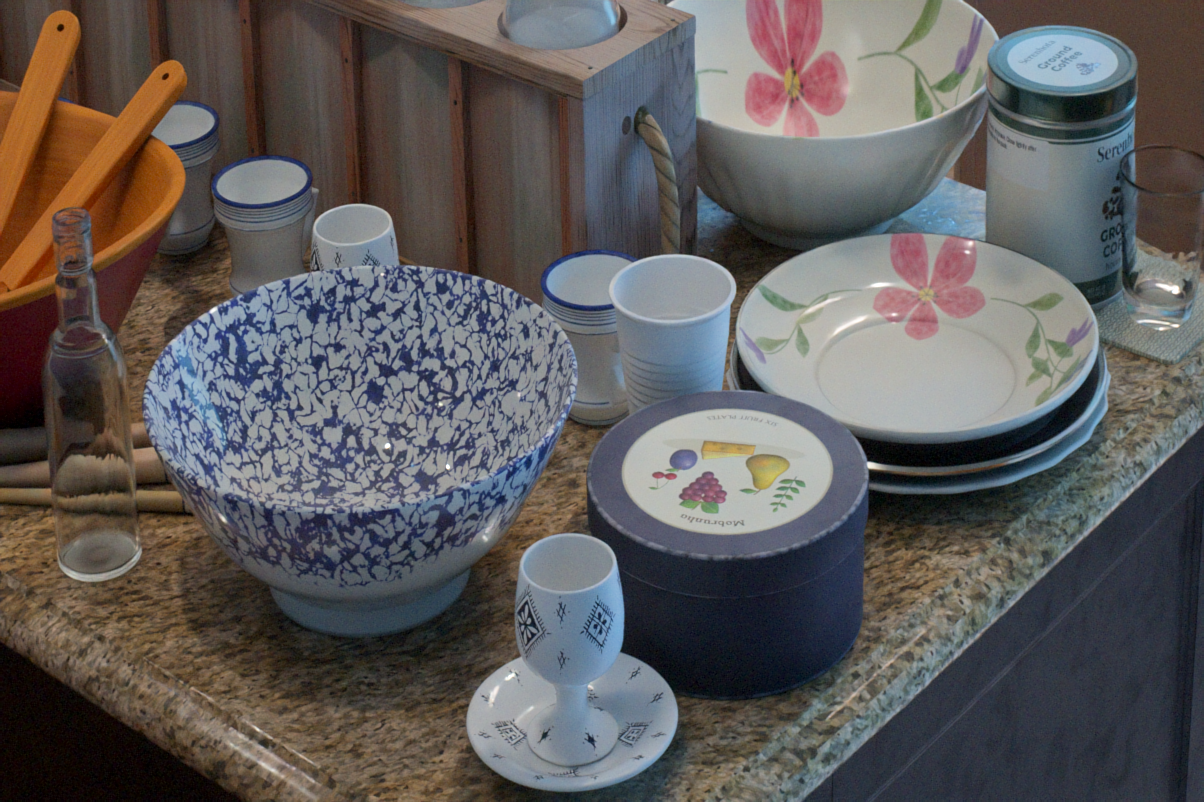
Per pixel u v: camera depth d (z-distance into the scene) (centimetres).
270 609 205.8
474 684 196.8
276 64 251.3
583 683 184.8
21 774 261.6
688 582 191.1
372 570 194.1
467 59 232.4
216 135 250.9
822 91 261.0
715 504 195.4
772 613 191.7
